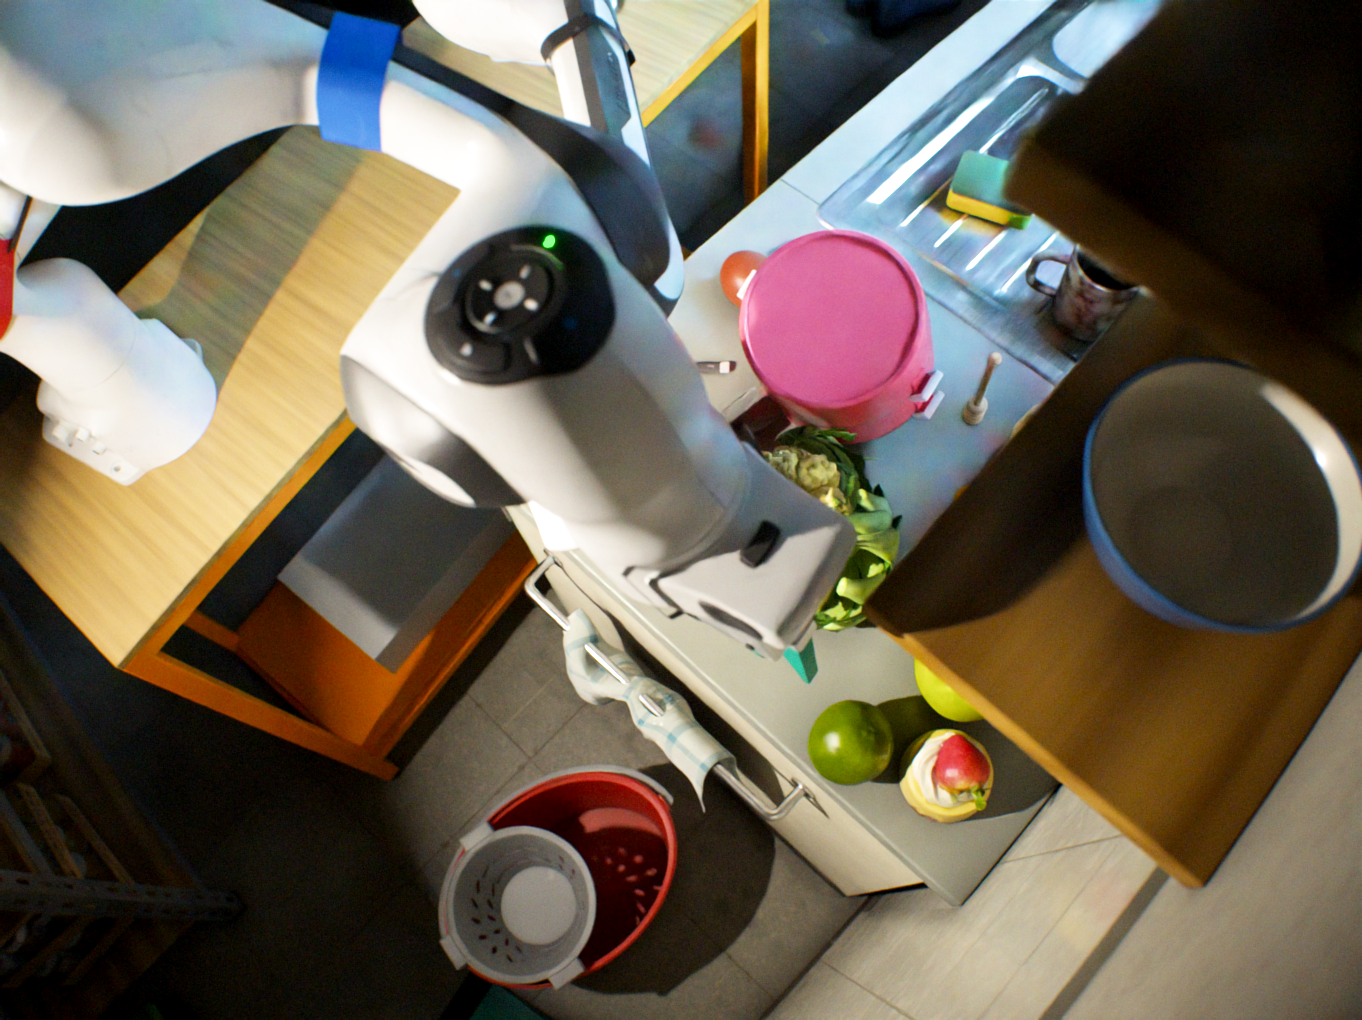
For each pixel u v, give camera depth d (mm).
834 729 775
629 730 1718
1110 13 1239
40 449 1032
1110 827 554
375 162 1154
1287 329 156
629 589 448
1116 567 375
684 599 430
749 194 1611
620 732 1718
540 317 323
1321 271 157
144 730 1774
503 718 1741
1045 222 183
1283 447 403
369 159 1157
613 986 1556
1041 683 411
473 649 1795
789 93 2270
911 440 945
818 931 1568
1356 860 274
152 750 1758
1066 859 591
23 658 1708
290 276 1095
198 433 1016
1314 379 159
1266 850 345
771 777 1074
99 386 891
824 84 2275
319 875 1653
